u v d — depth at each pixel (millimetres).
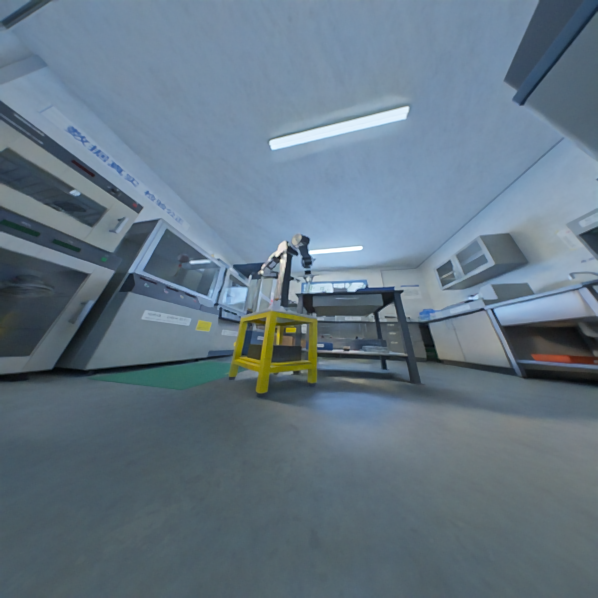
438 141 1382
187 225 2123
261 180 1772
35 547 146
